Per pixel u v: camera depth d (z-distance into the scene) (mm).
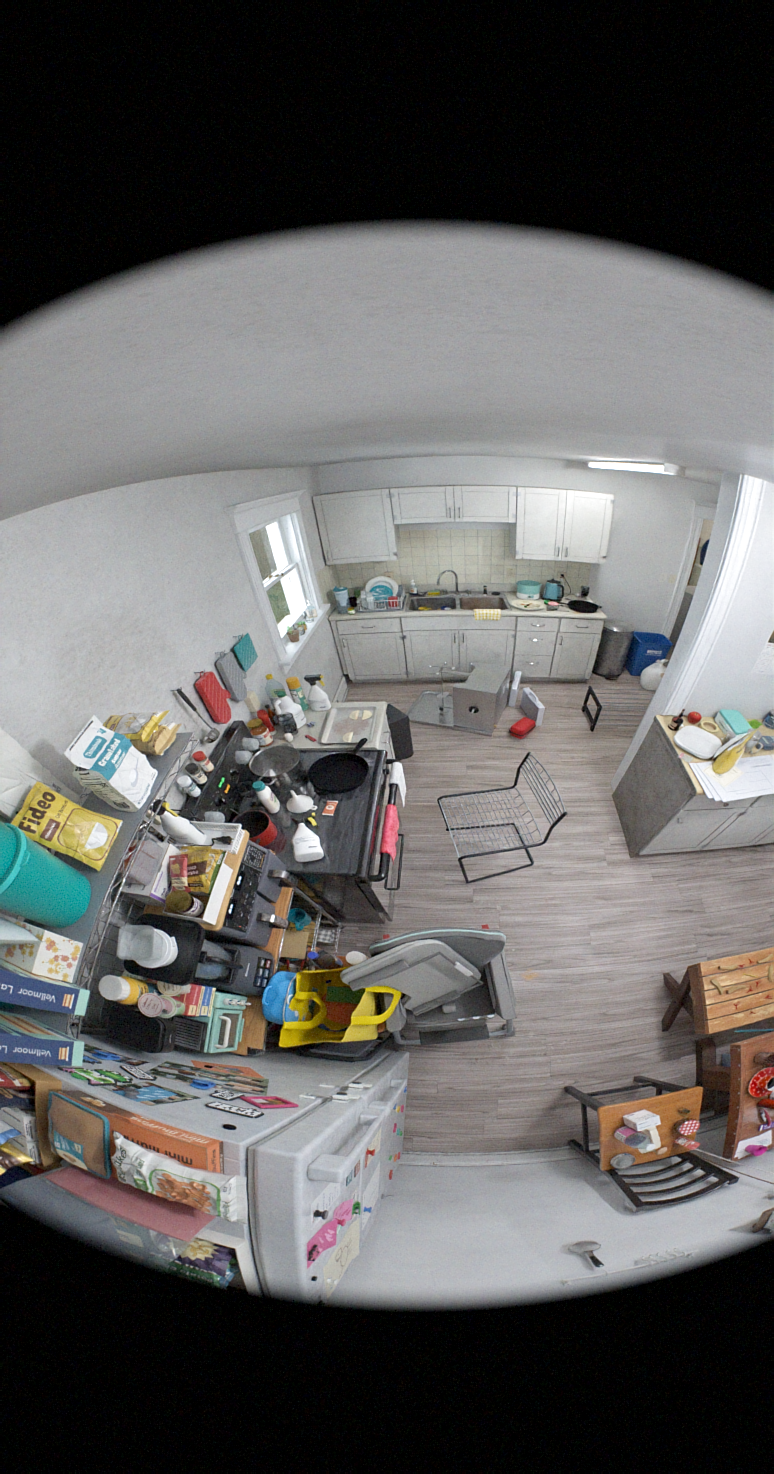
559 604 3204
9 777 604
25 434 115
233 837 1184
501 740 3185
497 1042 1558
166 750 955
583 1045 1489
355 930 2094
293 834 1573
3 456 136
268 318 66
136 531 946
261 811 1547
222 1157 232
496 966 1234
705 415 239
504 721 3357
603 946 1915
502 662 3537
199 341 76
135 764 787
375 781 1762
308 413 405
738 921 1886
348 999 1185
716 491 2209
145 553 1029
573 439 832
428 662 3578
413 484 2570
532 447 1299
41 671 745
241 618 1794
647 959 1816
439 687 3772
